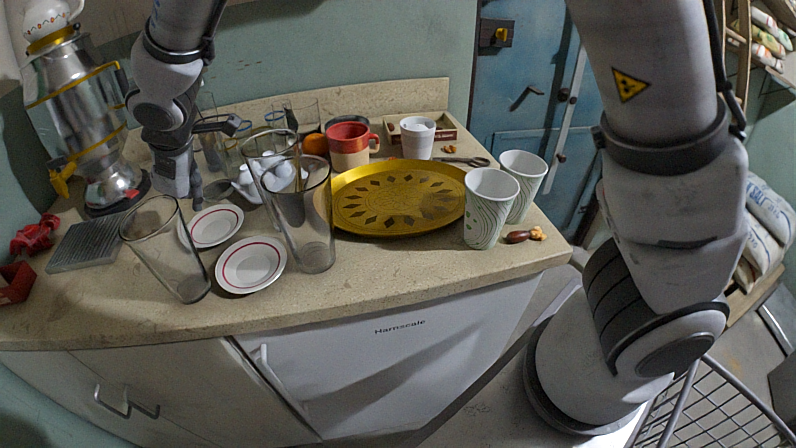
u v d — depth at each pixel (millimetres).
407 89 843
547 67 984
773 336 1013
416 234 506
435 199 582
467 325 591
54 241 529
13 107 480
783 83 998
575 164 1320
